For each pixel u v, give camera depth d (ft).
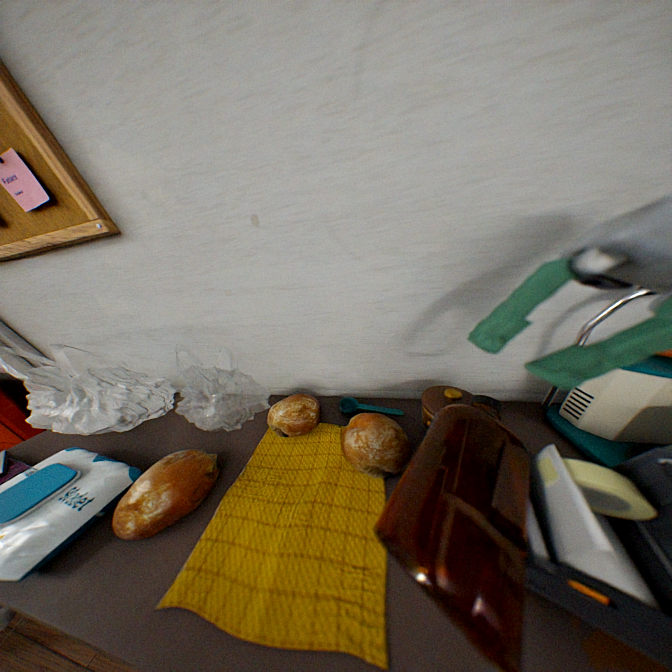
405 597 0.481
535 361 0.481
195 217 0.844
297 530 0.622
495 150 0.587
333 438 0.973
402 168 0.644
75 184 0.808
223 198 0.784
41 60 0.650
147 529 0.640
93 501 0.709
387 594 0.488
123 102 0.673
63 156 0.782
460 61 0.511
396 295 0.881
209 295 1.056
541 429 0.887
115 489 0.759
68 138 0.762
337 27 0.515
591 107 0.515
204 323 1.175
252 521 0.669
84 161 0.797
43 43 0.627
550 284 0.383
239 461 0.912
